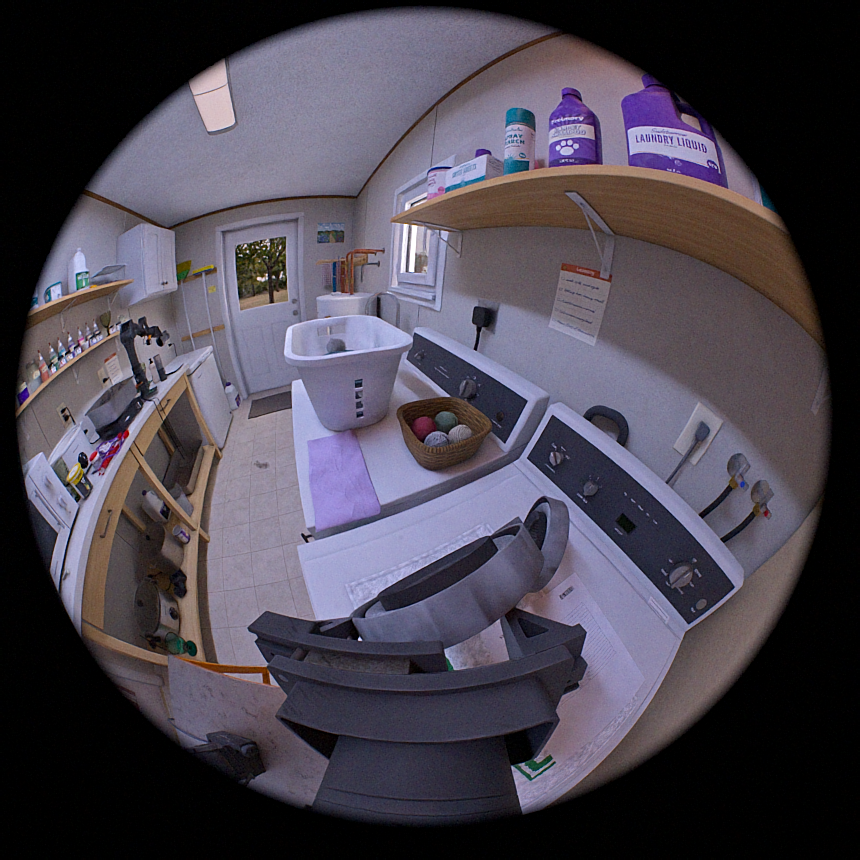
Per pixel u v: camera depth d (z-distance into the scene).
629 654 0.131
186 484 0.968
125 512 0.469
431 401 0.620
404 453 0.569
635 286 0.311
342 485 0.466
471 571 0.110
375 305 1.600
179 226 0.841
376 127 0.633
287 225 1.611
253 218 1.310
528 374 0.674
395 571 0.304
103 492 0.213
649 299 0.292
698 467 0.247
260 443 1.759
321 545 0.348
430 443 0.520
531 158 0.220
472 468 0.544
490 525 0.388
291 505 1.326
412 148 0.743
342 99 0.326
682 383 0.272
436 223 0.649
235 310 1.823
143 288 0.595
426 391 0.842
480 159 0.284
